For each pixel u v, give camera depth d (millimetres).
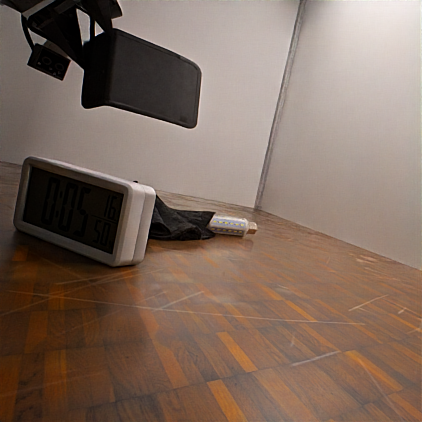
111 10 602
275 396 178
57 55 553
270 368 204
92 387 152
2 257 270
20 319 190
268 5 1291
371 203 948
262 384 186
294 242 740
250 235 686
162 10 1059
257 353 219
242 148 1342
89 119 992
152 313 238
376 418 181
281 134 1382
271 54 1342
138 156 1099
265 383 188
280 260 519
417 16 914
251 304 303
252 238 656
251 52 1285
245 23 1246
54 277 257
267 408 167
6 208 423
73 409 137
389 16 996
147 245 414
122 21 997
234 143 1315
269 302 320
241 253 500
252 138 1363
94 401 144
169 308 253
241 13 1228
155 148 1129
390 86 954
